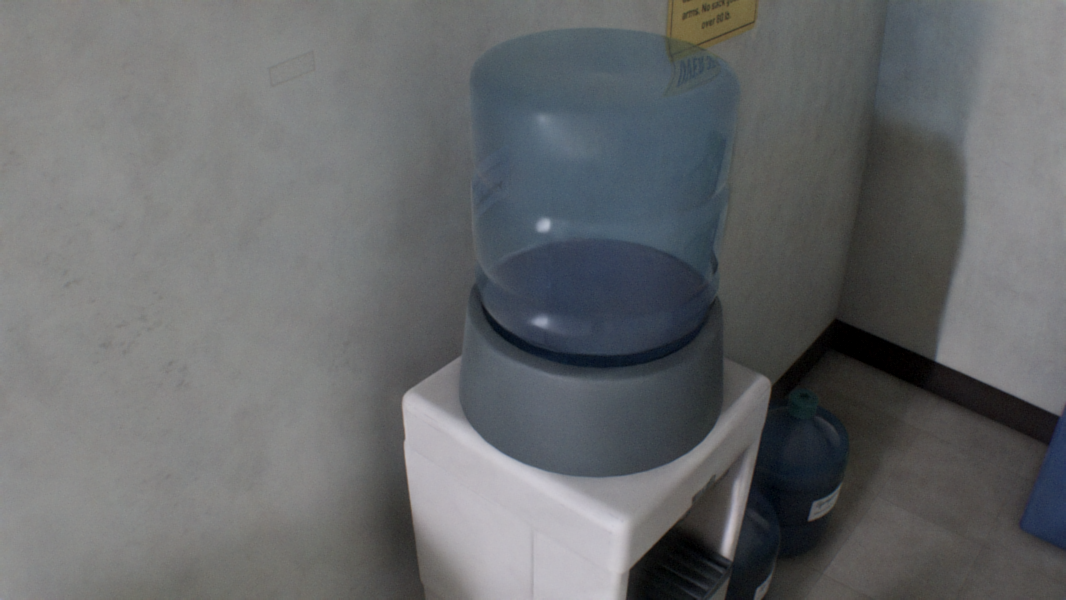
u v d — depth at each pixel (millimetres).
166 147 768
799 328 2341
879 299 2458
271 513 1044
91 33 665
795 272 2160
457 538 1099
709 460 991
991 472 2171
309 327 992
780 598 1875
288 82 850
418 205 1061
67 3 636
